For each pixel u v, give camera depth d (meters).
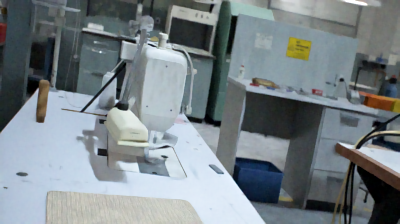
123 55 1.052
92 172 0.926
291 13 6.610
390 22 6.961
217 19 6.400
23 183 0.804
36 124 1.182
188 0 6.265
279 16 6.578
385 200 1.921
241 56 3.686
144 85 0.991
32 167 0.886
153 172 1.003
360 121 3.489
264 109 3.813
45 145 1.032
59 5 1.386
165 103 1.008
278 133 3.879
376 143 5.016
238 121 3.335
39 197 0.762
